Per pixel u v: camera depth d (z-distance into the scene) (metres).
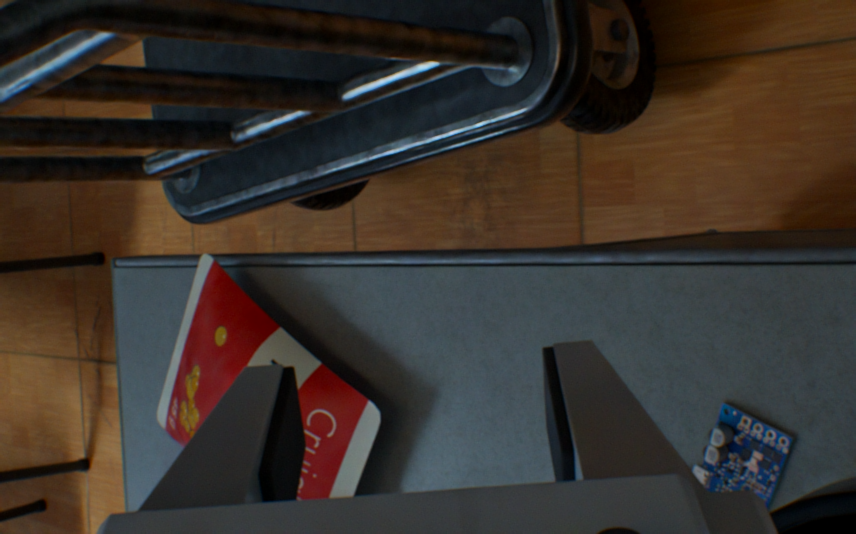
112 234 2.078
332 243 1.663
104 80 0.916
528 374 0.466
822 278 0.377
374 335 0.528
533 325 0.463
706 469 0.408
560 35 1.005
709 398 0.409
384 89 1.068
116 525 0.121
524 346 0.467
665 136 1.268
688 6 1.239
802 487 0.386
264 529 0.118
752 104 1.194
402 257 0.514
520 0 1.031
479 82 1.070
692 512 0.115
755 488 0.395
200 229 1.888
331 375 0.524
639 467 0.155
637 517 0.115
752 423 0.395
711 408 0.409
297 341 0.542
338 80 1.113
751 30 1.190
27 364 2.332
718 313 0.405
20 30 0.689
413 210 1.545
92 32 0.778
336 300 0.545
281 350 0.540
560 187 1.373
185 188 1.403
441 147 1.124
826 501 0.210
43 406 2.295
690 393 0.414
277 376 0.192
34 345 2.307
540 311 0.460
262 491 0.168
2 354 2.406
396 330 0.518
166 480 0.163
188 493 0.159
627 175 1.306
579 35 1.007
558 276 0.453
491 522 0.116
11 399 2.390
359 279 0.533
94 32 0.777
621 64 1.226
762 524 0.136
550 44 1.010
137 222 2.018
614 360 0.436
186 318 0.602
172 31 0.767
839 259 0.374
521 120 1.053
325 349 0.552
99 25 0.728
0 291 2.396
